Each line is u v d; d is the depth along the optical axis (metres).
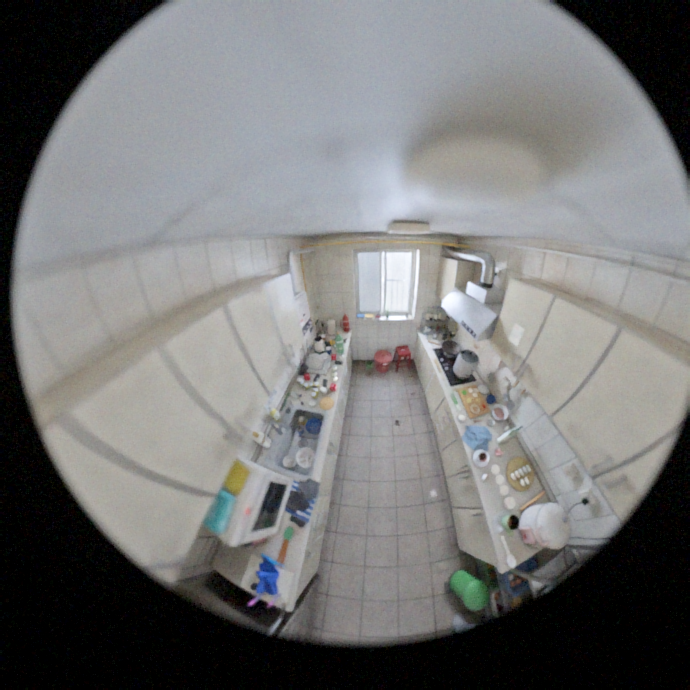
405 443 1.238
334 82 0.050
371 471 0.941
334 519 0.416
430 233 1.877
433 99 0.061
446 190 0.203
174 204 0.139
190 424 0.186
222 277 0.688
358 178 0.295
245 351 0.567
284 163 0.184
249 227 0.643
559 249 0.420
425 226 0.960
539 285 0.546
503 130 0.063
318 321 2.526
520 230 0.551
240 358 0.527
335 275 2.282
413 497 0.590
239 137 0.087
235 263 0.794
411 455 1.071
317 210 0.586
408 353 2.368
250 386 0.549
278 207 0.441
